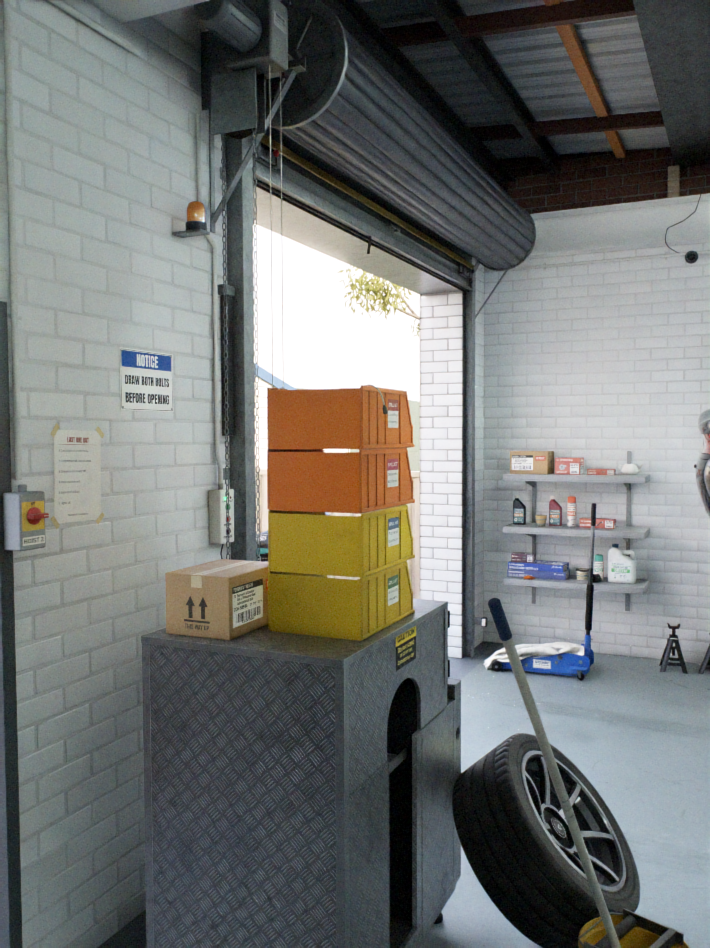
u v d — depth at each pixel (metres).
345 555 2.370
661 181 6.471
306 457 2.412
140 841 3.071
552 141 6.468
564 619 6.815
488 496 7.032
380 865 2.413
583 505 6.709
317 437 2.390
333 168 4.306
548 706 5.402
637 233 6.430
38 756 2.612
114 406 2.901
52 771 2.671
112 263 2.878
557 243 6.684
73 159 2.705
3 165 2.452
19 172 2.506
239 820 2.325
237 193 3.470
